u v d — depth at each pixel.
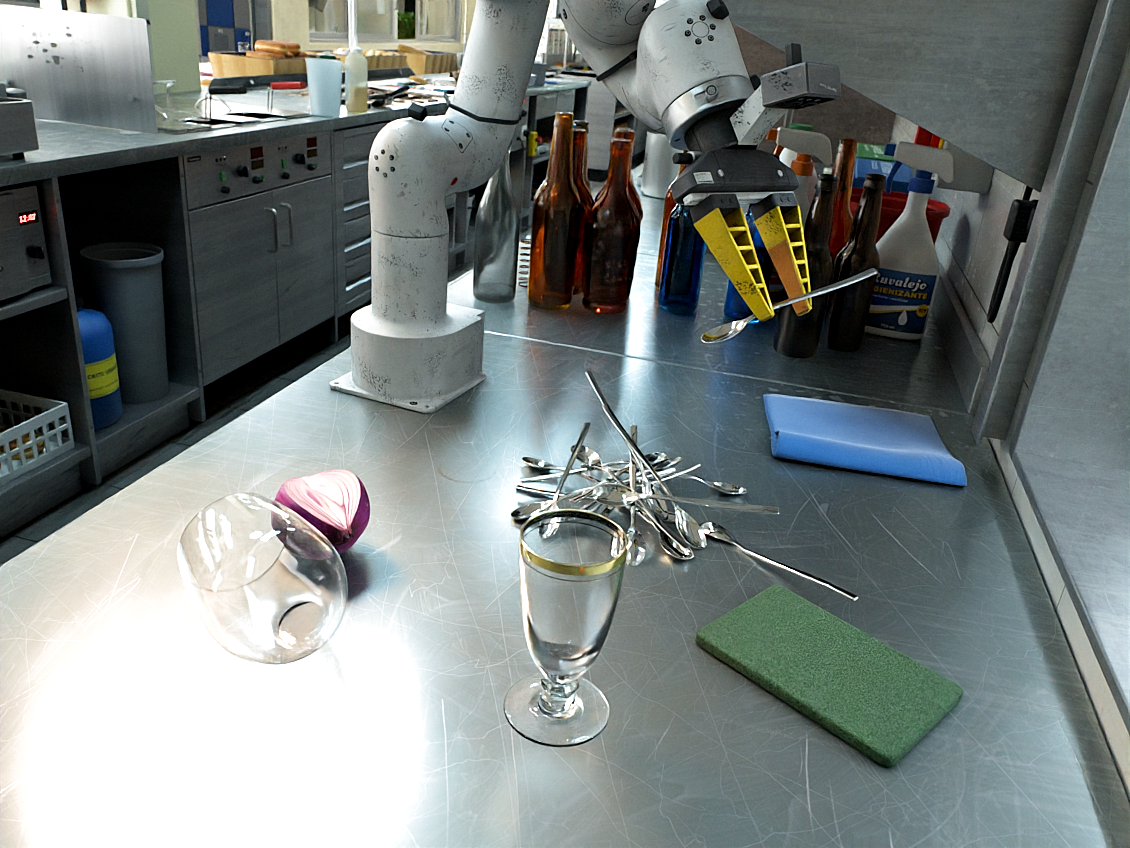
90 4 3.353
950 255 1.478
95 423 2.466
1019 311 0.865
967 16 0.842
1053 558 0.730
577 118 6.829
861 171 1.952
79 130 2.509
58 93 2.575
